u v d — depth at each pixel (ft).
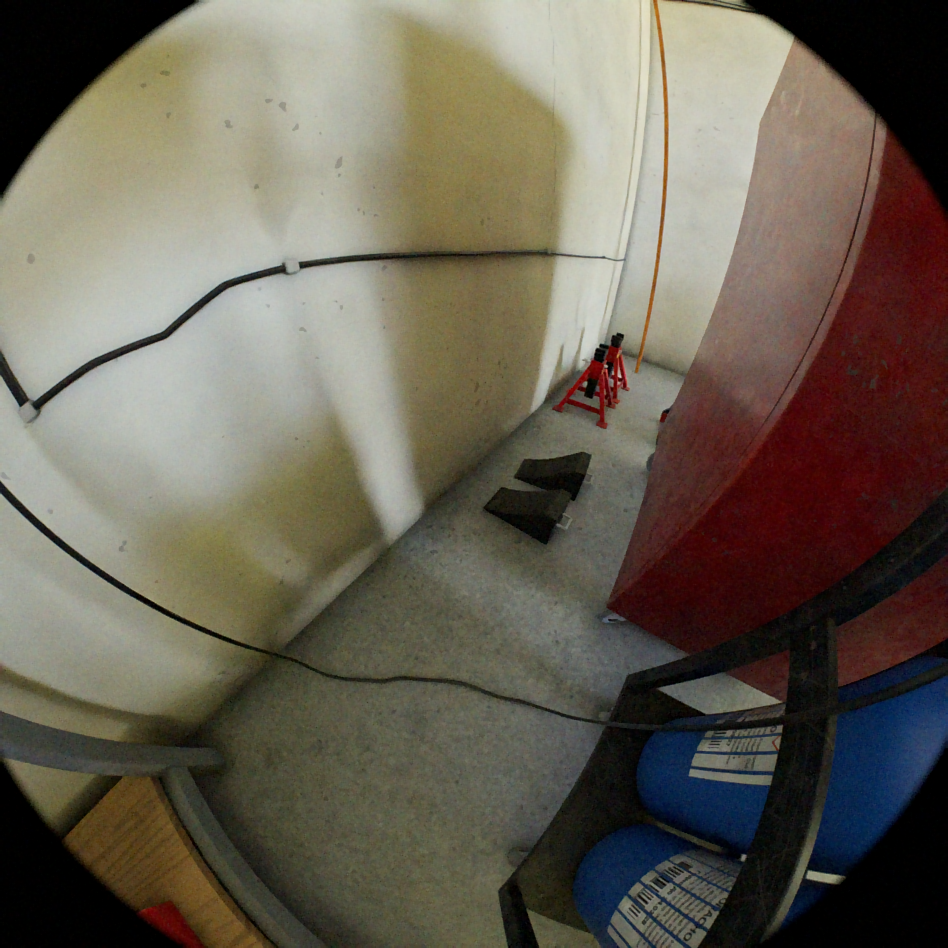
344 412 1.289
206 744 0.965
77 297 0.252
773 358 0.536
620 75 1.234
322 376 1.101
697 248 3.371
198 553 0.888
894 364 0.182
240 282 0.631
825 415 0.360
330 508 1.479
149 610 0.717
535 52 0.668
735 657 0.580
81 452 0.406
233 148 0.365
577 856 0.590
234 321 0.702
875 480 0.299
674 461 1.436
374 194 0.821
